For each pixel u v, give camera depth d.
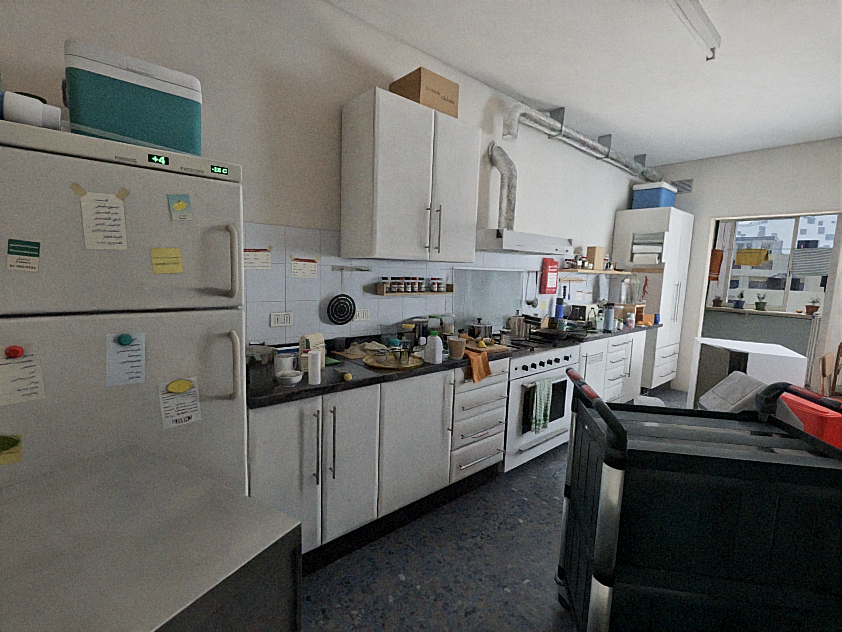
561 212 3.800
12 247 0.948
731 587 1.083
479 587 1.726
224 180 1.258
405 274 2.620
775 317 5.504
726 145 4.068
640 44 2.348
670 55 2.453
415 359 2.132
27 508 0.772
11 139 0.931
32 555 0.652
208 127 1.787
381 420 1.873
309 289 2.187
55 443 1.042
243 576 0.652
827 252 4.825
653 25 2.166
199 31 1.724
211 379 1.275
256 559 0.673
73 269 1.026
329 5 2.088
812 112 3.202
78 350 1.051
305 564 1.742
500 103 3.053
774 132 3.664
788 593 1.062
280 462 1.558
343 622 1.533
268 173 1.981
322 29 2.078
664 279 4.208
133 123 1.285
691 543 1.088
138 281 1.119
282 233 2.053
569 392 3.050
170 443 1.218
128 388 1.132
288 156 2.036
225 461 1.333
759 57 2.439
